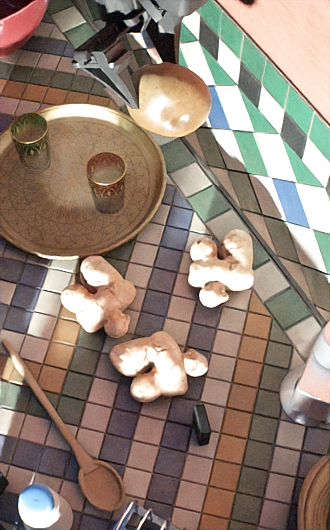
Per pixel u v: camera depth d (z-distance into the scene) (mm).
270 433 1015
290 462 997
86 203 1178
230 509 968
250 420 1024
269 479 986
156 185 1190
